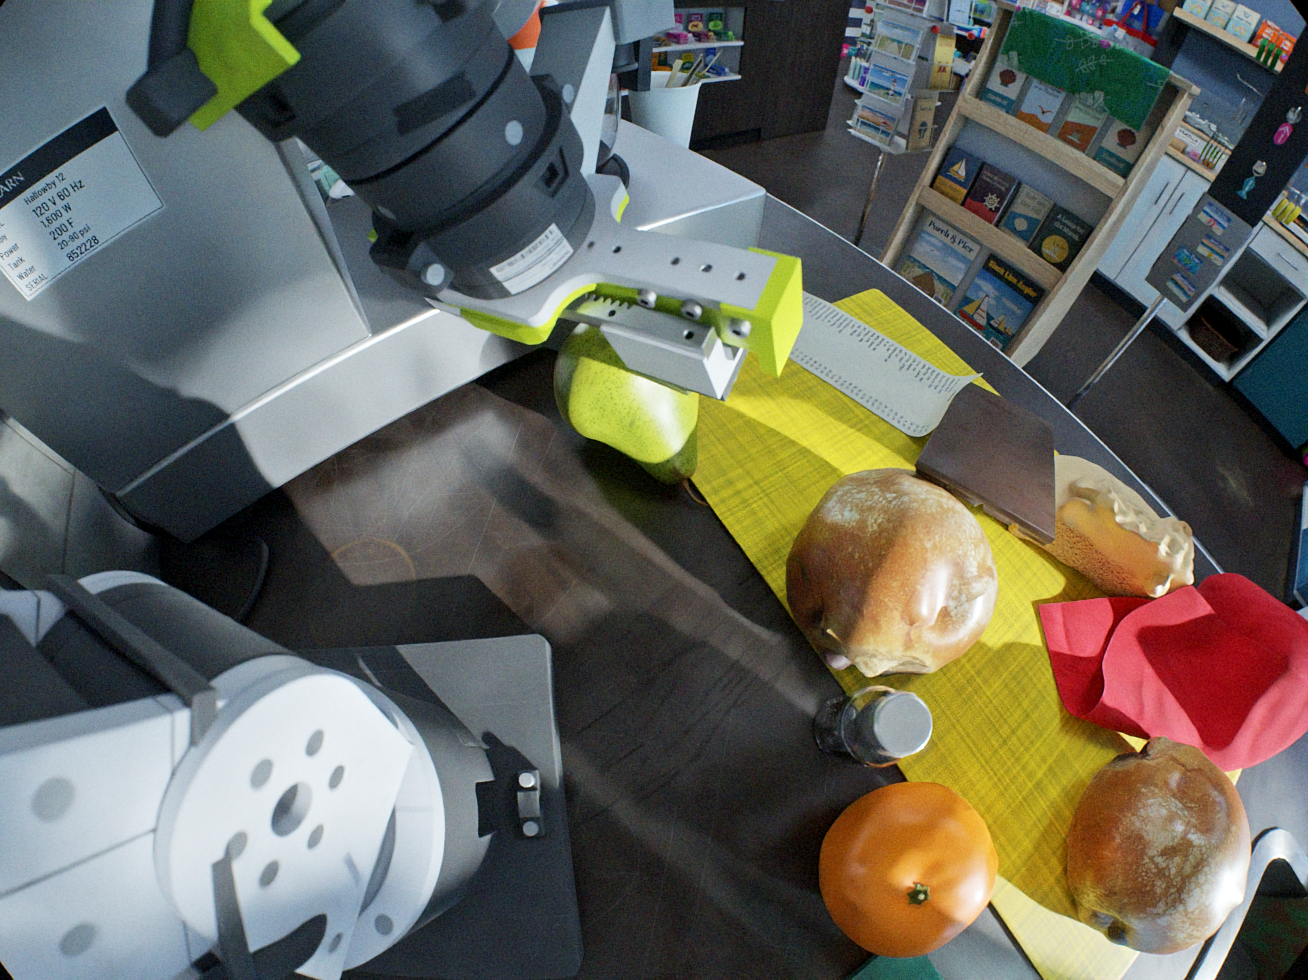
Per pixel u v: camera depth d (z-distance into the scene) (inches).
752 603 9.02
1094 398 60.31
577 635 8.71
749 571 9.36
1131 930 4.35
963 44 157.93
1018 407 10.95
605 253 5.42
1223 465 53.76
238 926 1.98
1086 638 8.14
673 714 7.96
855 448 10.82
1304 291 40.42
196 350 6.50
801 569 8.03
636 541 9.72
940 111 139.33
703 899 6.31
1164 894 3.98
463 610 8.92
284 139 2.97
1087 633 8.20
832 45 91.64
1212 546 46.10
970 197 45.53
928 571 6.80
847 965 5.56
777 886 6.37
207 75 2.11
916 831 5.30
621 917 6.16
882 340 12.82
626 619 8.87
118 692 2.09
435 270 4.53
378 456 10.86
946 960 5.39
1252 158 20.85
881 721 5.29
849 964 5.57
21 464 5.58
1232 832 3.86
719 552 9.58
